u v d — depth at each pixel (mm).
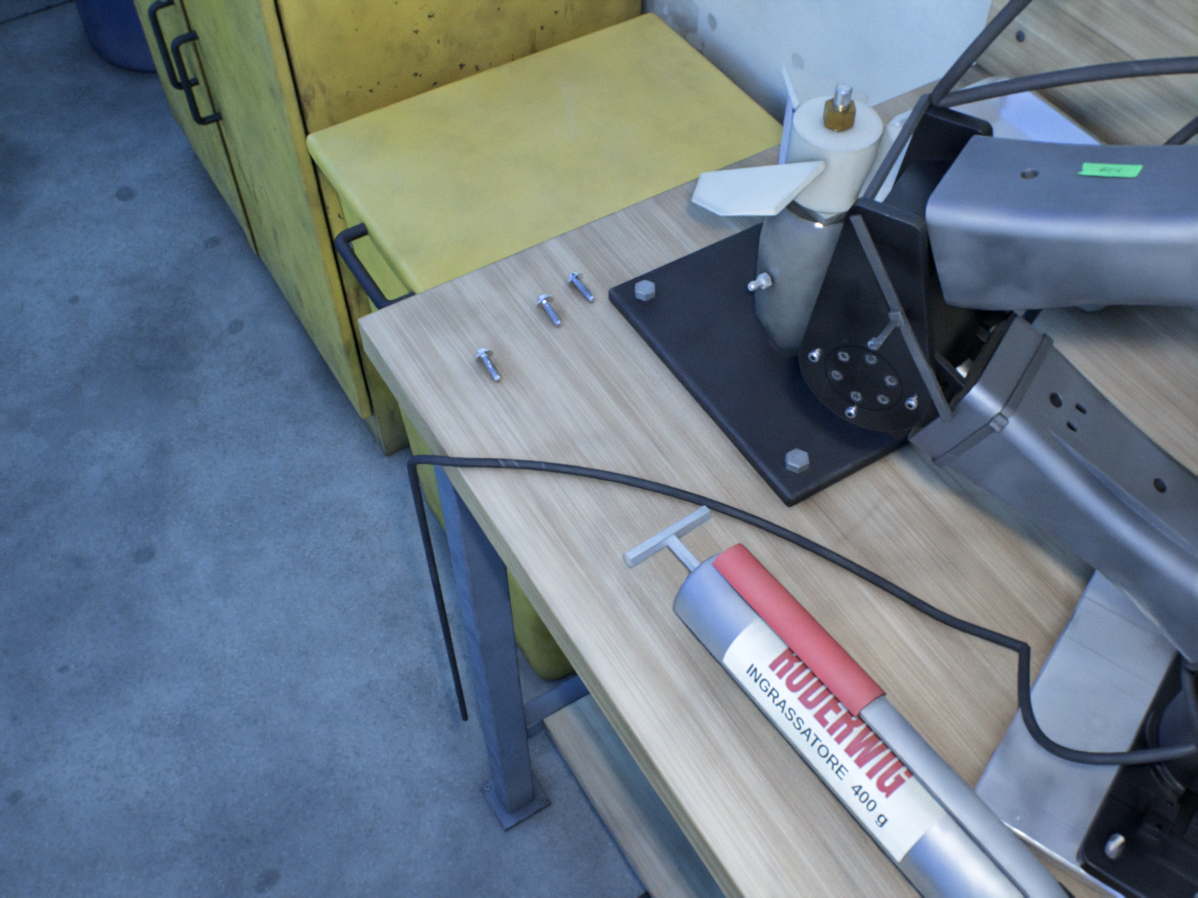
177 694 1667
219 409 1983
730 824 638
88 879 1509
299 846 1535
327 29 1330
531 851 1530
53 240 2239
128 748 1618
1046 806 631
